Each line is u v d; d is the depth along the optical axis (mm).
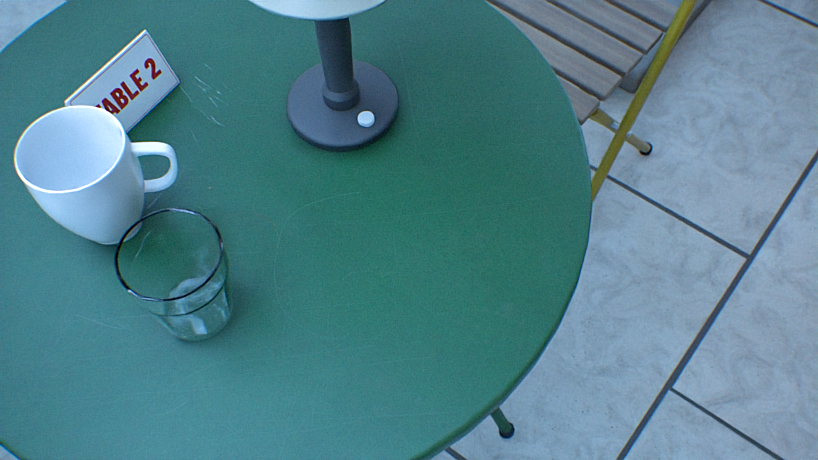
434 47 820
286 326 671
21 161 634
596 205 1570
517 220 719
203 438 626
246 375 651
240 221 722
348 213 724
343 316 675
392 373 650
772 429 1351
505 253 703
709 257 1513
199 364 656
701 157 1625
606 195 1581
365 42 825
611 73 1123
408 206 727
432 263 699
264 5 590
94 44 827
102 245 711
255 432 628
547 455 1335
